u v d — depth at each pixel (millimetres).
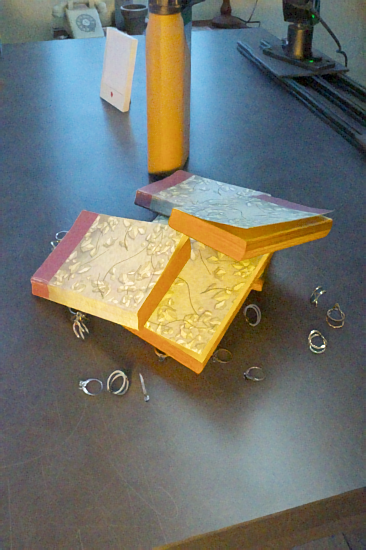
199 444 484
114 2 2454
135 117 1111
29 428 496
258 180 893
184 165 935
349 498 450
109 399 524
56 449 478
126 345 583
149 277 574
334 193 859
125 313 556
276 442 486
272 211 616
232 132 1053
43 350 576
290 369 557
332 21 2769
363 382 543
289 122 1097
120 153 972
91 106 1160
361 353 576
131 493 445
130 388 535
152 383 540
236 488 449
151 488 449
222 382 542
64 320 614
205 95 1222
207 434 492
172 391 532
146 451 477
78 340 588
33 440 486
